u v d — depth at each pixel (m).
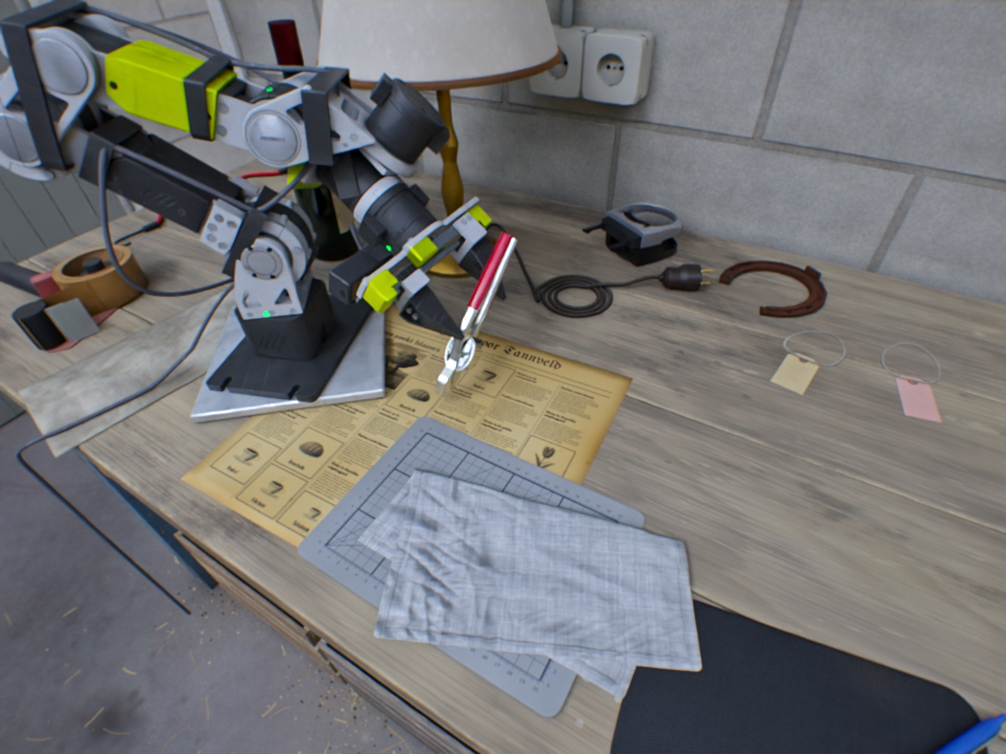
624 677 0.338
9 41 0.334
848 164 0.641
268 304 0.509
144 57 0.376
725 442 0.486
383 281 0.433
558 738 0.316
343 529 0.426
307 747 1.022
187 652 1.163
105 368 0.590
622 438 0.493
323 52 0.522
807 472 0.457
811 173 0.669
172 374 0.579
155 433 0.516
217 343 0.618
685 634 0.356
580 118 0.787
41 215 1.611
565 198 0.885
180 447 0.501
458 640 0.357
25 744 1.025
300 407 0.529
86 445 0.506
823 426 0.496
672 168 0.760
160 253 0.797
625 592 0.378
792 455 0.473
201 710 1.074
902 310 0.631
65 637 1.190
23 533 1.402
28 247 1.610
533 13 0.501
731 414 0.512
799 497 0.438
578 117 0.787
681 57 0.665
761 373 0.554
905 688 0.326
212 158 2.185
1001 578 0.378
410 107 0.414
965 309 0.629
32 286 0.664
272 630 1.197
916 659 0.340
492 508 0.424
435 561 0.400
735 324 0.620
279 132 0.401
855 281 0.681
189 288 0.717
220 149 2.202
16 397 0.563
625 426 0.504
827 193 0.673
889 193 0.636
